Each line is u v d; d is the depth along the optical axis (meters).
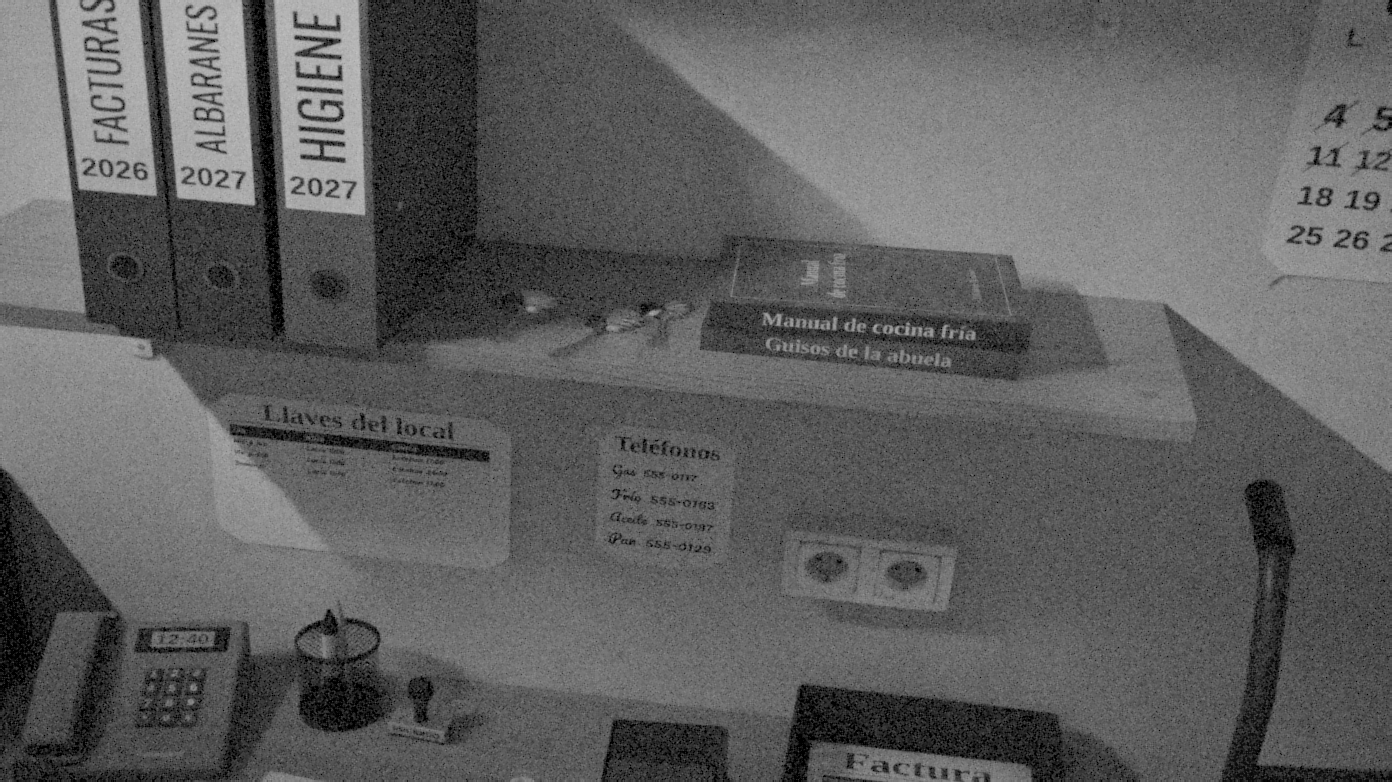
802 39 1.419
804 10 1.407
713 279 1.475
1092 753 1.722
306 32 1.173
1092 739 1.714
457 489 1.674
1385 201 1.414
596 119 1.477
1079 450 1.563
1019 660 1.681
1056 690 1.692
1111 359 1.348
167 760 1.596
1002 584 1.642
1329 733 1.672
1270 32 1.364
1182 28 1.372
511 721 1.718
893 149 1.453
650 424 1.612
